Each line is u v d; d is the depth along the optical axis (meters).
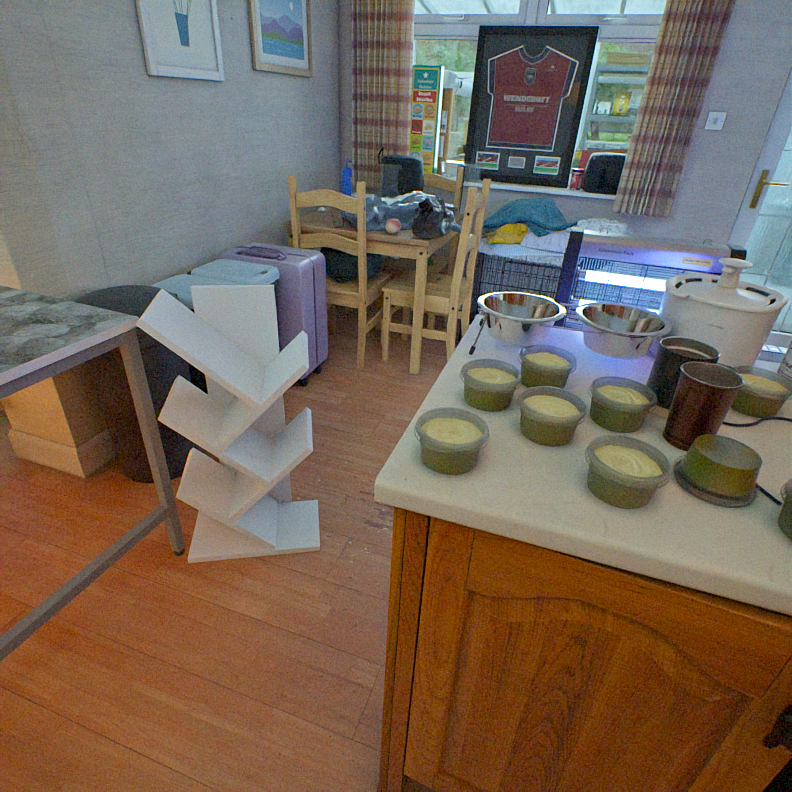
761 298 0.930
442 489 0.636
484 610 0.716
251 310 1.501
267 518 1.753
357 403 2.576
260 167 2.734
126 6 1.806
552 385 0.855
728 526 0.601
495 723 0.823
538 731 0.786
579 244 1.178
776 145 2.891
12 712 1.237
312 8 2.889
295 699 1.294
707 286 0.964
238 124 2.496
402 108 3.172
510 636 0.715
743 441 0.761
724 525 0.602
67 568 1.614
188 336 1.353
